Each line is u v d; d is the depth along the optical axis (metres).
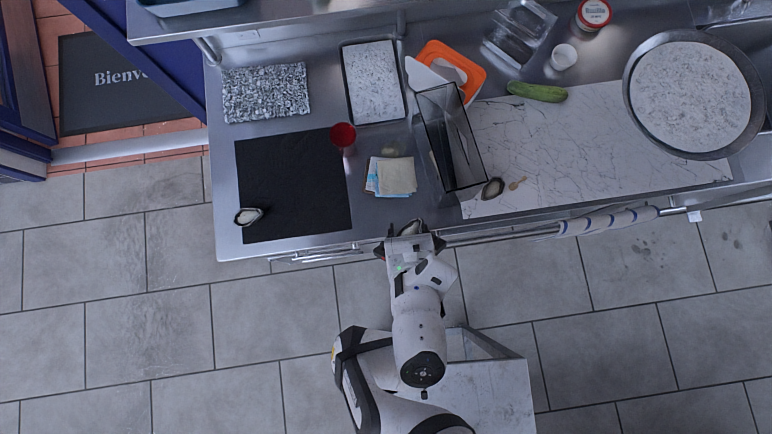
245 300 1.910
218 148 1.127
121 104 2.092
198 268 1.939
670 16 1.194
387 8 0.801
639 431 1.793
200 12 0.791
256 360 1.860
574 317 1.885
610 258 1.935
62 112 2.089
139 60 1.195
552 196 1.094
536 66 1.167
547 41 1.181
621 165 1.109
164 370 1.854
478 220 1.085
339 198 1.098
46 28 2.184
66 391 1.840
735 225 1.960
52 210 1.997
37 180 2.000
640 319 1.882
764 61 1.346
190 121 2.079
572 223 1.089
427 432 0.456
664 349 1.856
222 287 1.922
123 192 2.012
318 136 1.130
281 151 1.123
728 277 1.914
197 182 2.019
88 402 1.831
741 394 1.818
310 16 0.790
